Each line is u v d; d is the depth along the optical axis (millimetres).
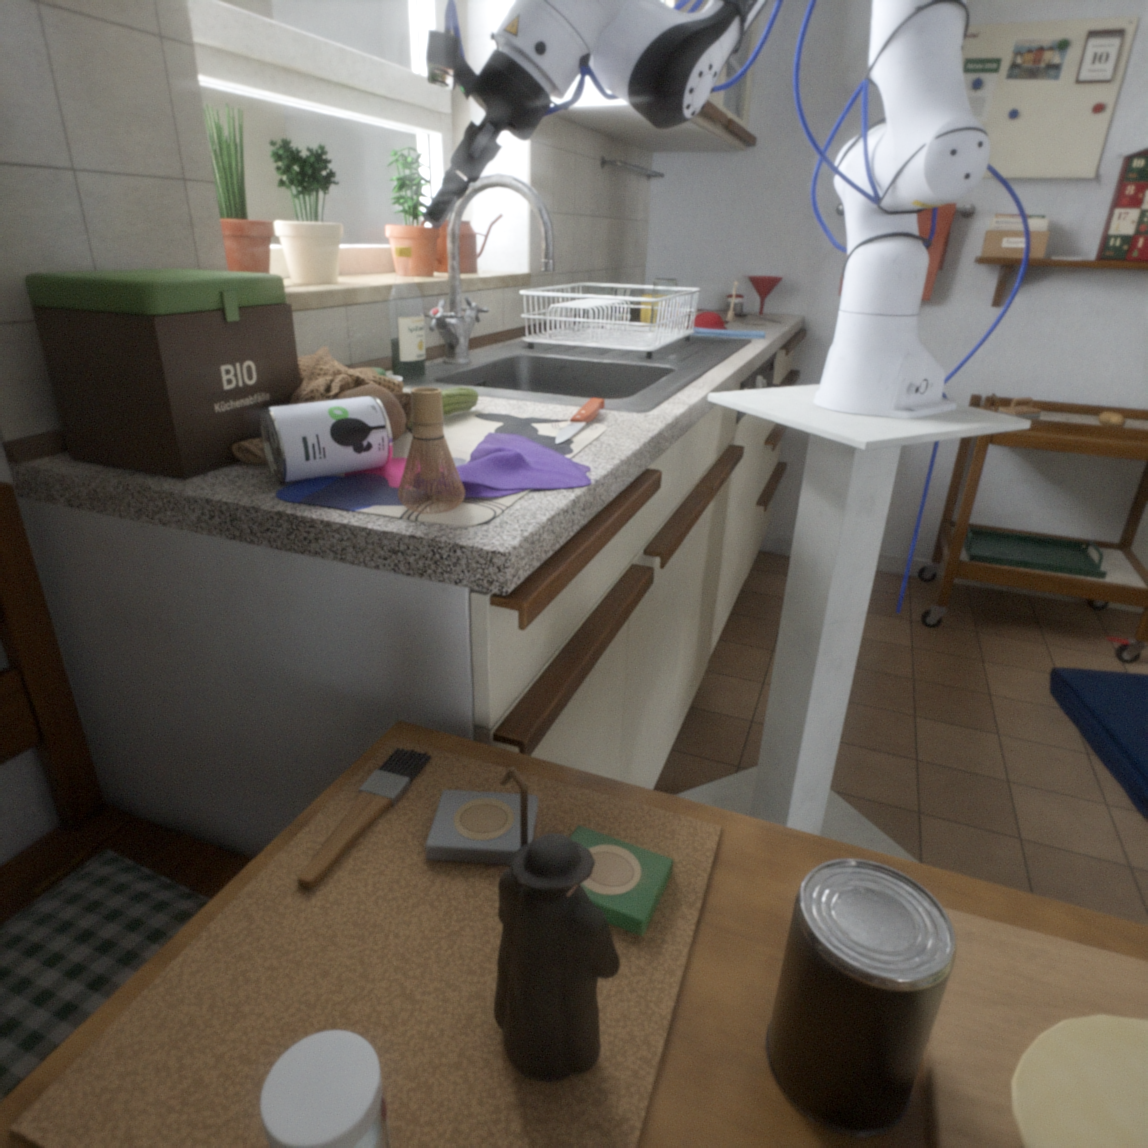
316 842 545
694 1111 388
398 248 1233
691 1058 412
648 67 769
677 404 1185
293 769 830
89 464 812
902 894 381
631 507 900
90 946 725
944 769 1809
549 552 709
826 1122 380
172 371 732
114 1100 381
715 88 964
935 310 2515
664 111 795
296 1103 326
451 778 612
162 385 731
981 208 2367
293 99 1368
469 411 1092
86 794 926
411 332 1275
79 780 913
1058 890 1477
